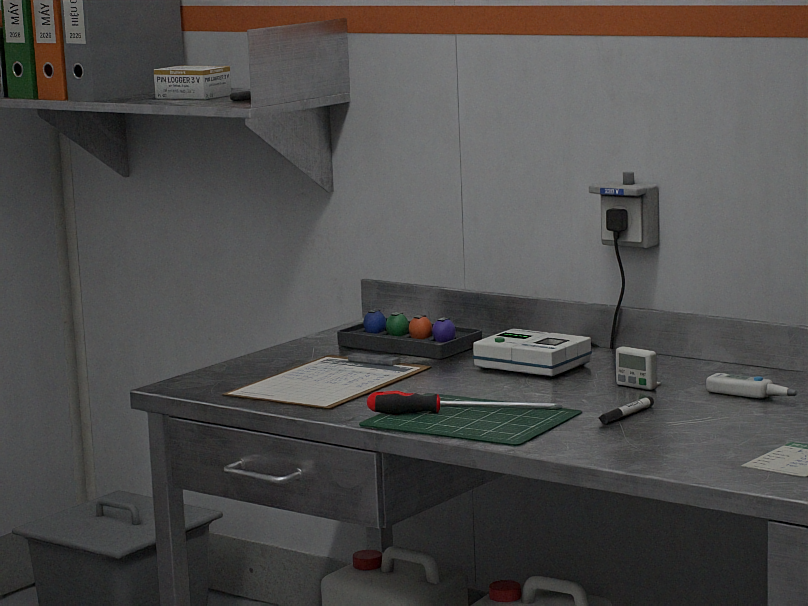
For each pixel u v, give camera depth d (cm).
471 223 389.3
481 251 389.1
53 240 458.8
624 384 336.2
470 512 403.2
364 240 406.9
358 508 321.0
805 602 273.3
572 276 377.0
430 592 360.4
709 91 351.6
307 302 419.8
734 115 349.5
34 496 461.3
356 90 400.8
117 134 441.4
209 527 451.0
